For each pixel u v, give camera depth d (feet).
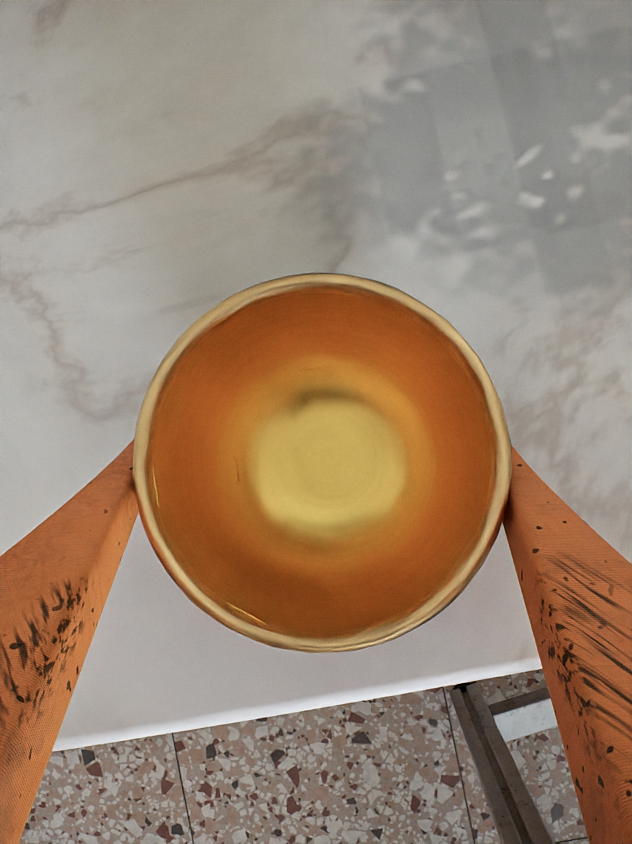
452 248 0.572
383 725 3.173
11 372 0.599
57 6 0.615
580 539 0.367
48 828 3.282
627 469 0.550
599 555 0.355
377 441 0.548
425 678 0.556
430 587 0.417
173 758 3.248
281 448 0.555
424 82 0.582
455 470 0.495
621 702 0.274
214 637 0.571
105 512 0.393
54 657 0.308
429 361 0.475
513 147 0.570
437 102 0.578
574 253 0.561
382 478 0.546
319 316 0.480
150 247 0.594
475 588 0.555
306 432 0.555
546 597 0.335
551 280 0.563
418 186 0.575
